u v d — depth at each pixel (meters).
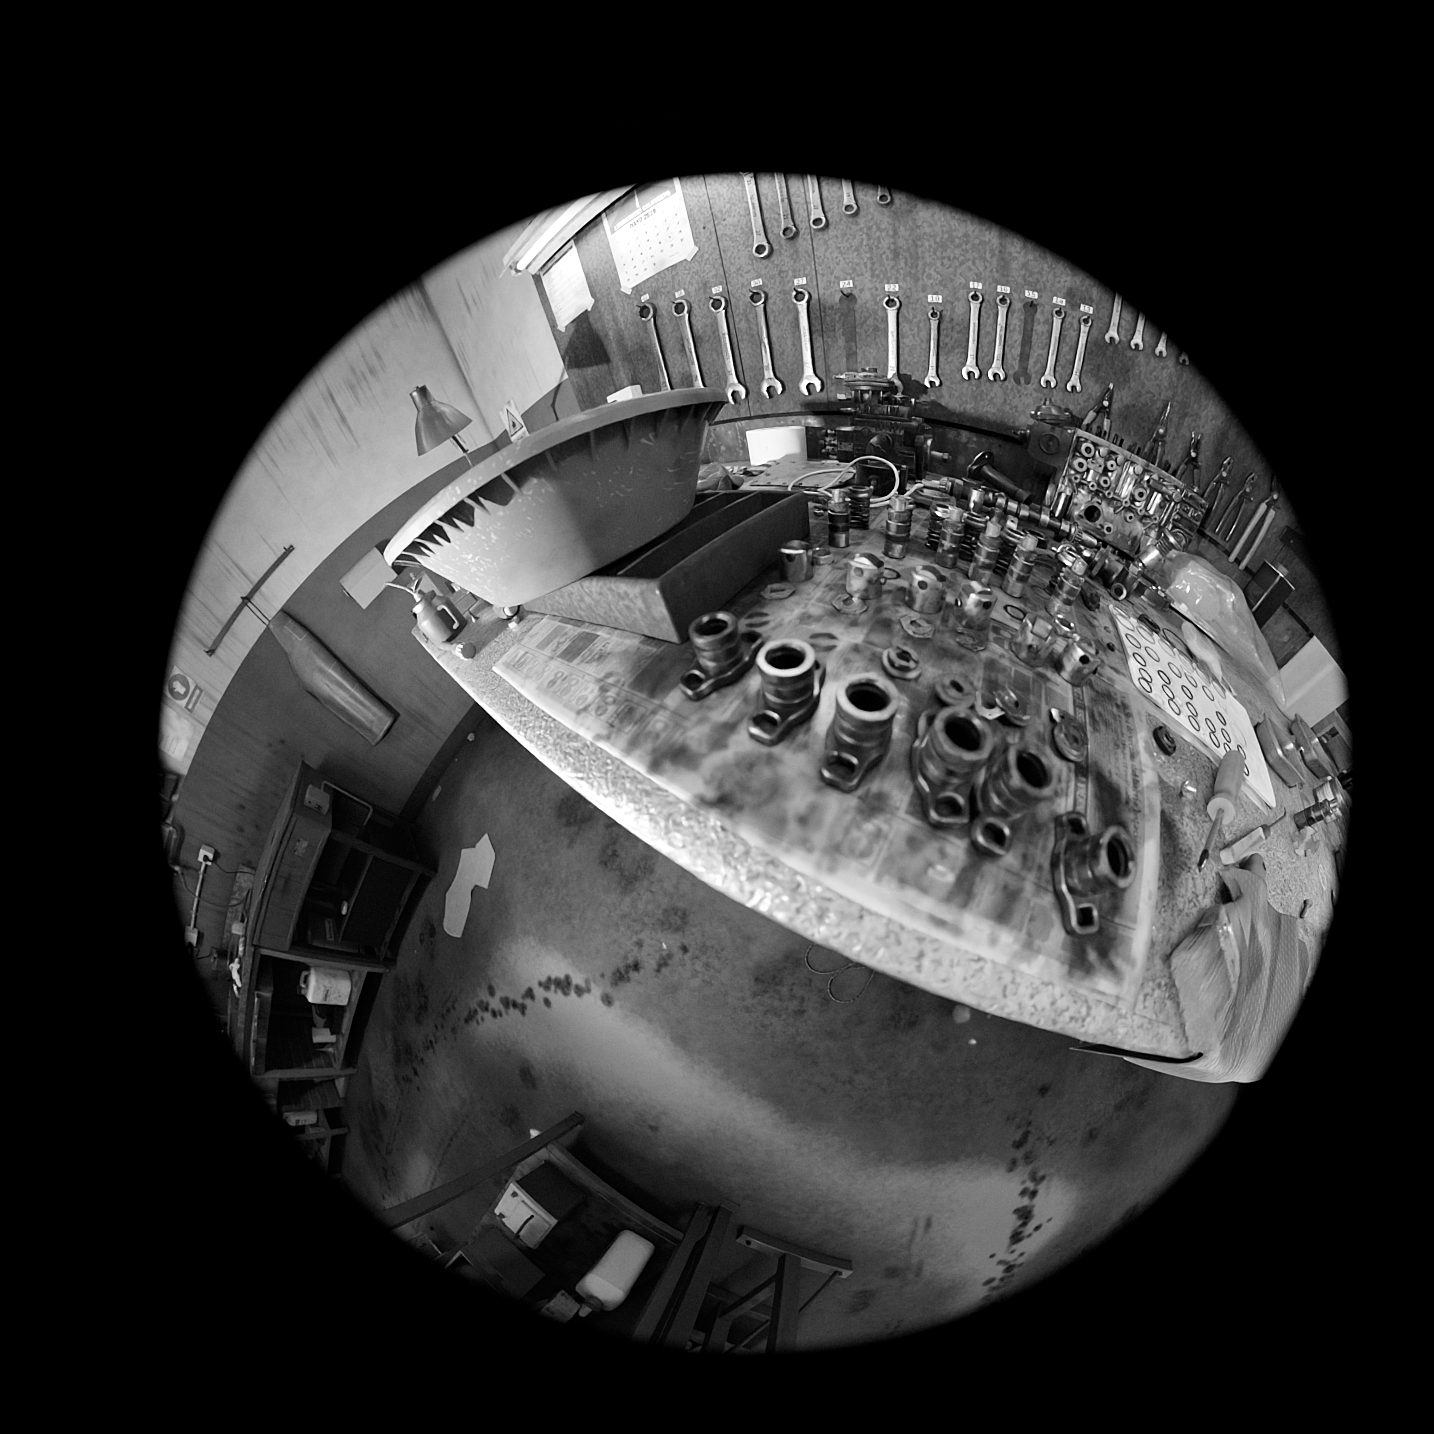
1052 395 0.191
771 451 0.553
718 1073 0.698
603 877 1.074
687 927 0.956
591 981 0.881
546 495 0.135
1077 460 0.224
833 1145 0.517
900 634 0.214
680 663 0.228
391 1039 0.650
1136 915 0.088
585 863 1.109
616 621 0.258
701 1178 0.474
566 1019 0.807
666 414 0.126
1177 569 0.239
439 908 1.060
